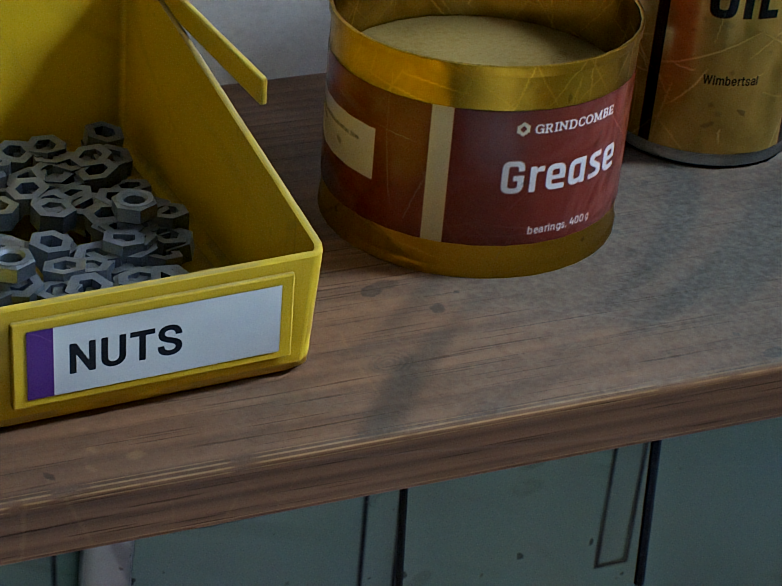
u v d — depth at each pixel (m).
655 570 0.929
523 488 0.871
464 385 0.553
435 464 0.541
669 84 0.668
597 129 0.593
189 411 0.538
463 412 0.541
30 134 0.667
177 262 0.587
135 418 0.535
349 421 0.535
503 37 0.646
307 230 0.542
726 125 0.668
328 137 0.626
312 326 0.579
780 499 0.932
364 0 0.646
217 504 0.522
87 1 0.650
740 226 0.640
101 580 0.790
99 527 0.513
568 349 0.571
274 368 0.552
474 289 0.601
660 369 0.562
